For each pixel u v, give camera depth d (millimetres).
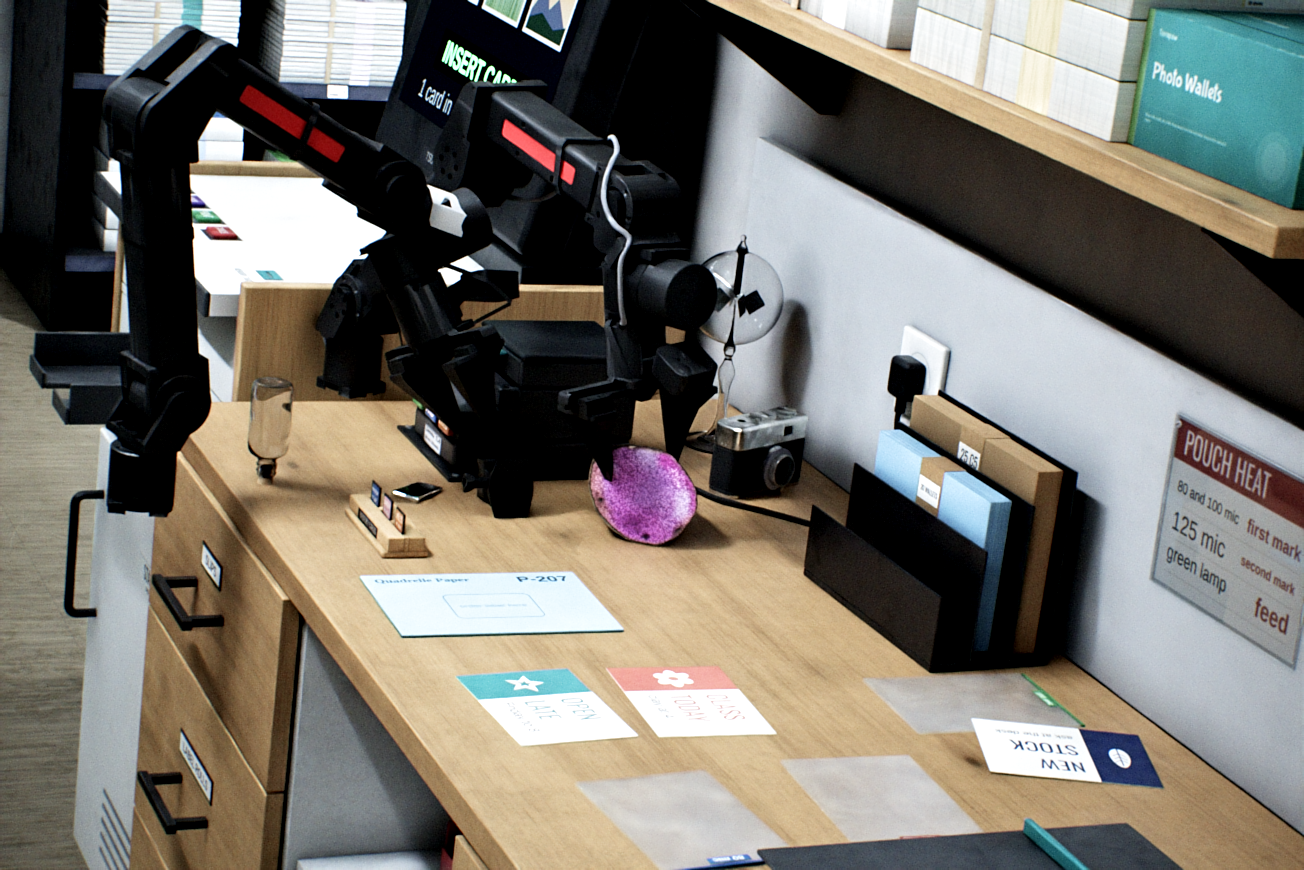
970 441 2562
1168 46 2044
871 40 2412
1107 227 2511
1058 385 2556
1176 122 2037
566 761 2200
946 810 2195
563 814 2107
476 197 2741
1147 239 2453
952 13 2281
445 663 2362
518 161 2838
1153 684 2420
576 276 3219
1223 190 1962
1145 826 2211
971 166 2729
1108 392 2481
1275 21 2067
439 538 2654
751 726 2306
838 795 2198
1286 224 1874
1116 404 2470
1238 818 2247
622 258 2616
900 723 2352
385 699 2287
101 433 3634
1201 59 2009
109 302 6403
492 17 3403
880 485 2616
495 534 2683
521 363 2832
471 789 2130
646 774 2194
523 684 2335
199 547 2810
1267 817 2256
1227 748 2322
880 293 2866
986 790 2241
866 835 2134
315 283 3093
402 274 2704
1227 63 1983
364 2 6567
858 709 2371
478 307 3161
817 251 2994
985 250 2706
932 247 2767
